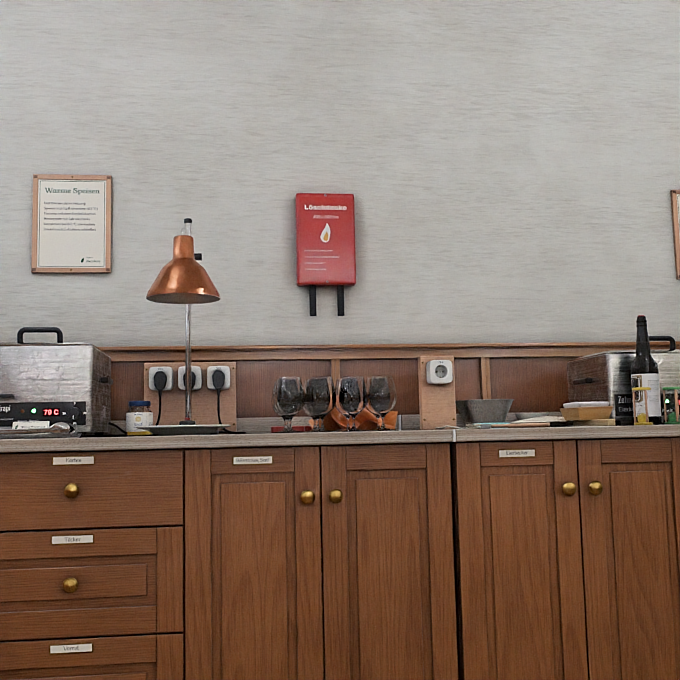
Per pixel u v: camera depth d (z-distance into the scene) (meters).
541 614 2.082
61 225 2.709
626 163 2.985
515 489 2.109
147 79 2.806
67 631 1.940
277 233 2.802
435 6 2.962
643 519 2.141
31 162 2.728
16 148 2.728
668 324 2.937
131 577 1.973
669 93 3.036
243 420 2.680
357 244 2.832
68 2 2.802
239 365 2.732
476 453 2.104
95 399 2.251
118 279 2.721
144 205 2.758
